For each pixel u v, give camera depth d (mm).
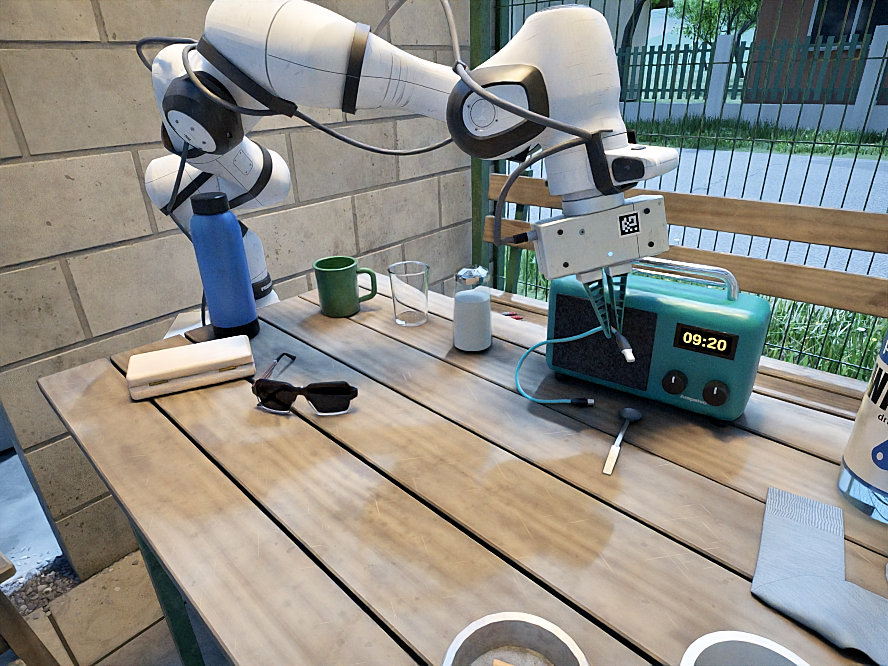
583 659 390
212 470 635
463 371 824
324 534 542
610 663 416
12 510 1650
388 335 951
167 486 612
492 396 759
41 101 1085
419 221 1971
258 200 1045
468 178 2107
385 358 869
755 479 595
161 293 1359
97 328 1272
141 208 1272
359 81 631
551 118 557
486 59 1855
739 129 9248
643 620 446
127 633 1272
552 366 778
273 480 616
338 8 1508
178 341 950
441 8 1781
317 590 483
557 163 572
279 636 444
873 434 516
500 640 423
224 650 440
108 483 622
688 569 490
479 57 1839
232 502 586
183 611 1058
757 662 332
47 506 1297
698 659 325
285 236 1576
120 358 898
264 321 1027
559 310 733
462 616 456
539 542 523
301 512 570
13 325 1150
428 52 1788
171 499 593
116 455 666
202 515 570
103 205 1213
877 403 510
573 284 716
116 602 1348
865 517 541
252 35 615
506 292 1929
